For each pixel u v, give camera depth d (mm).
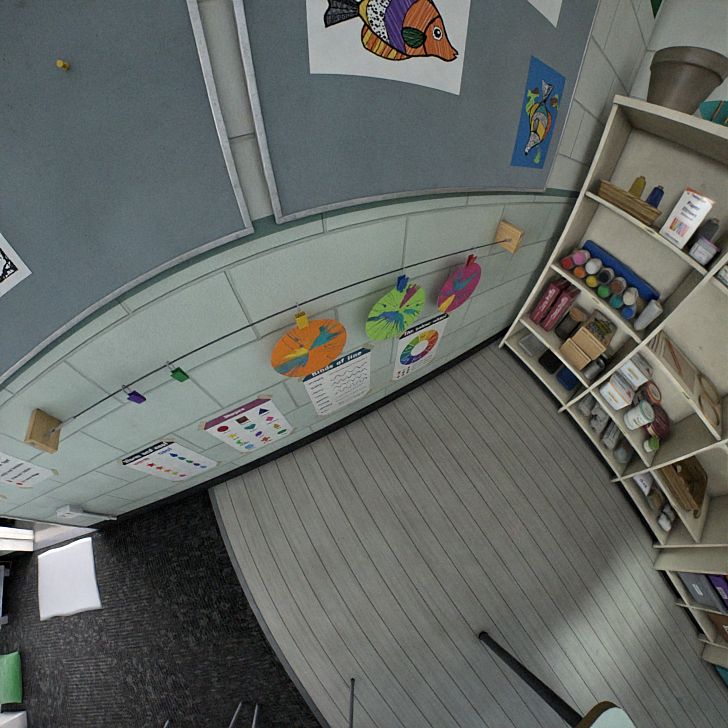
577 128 406
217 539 872
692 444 445
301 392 796
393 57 194
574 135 428
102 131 121
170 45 91
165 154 189
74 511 532
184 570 754
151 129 156
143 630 504
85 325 275
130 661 375
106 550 720
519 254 837
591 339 883
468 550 825
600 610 475
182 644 510
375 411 1268
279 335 562
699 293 431
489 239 670
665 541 505
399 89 242
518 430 1144
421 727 311
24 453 290
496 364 1408
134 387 425
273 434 923
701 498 392
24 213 111
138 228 236
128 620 514
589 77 252
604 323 907
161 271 299
